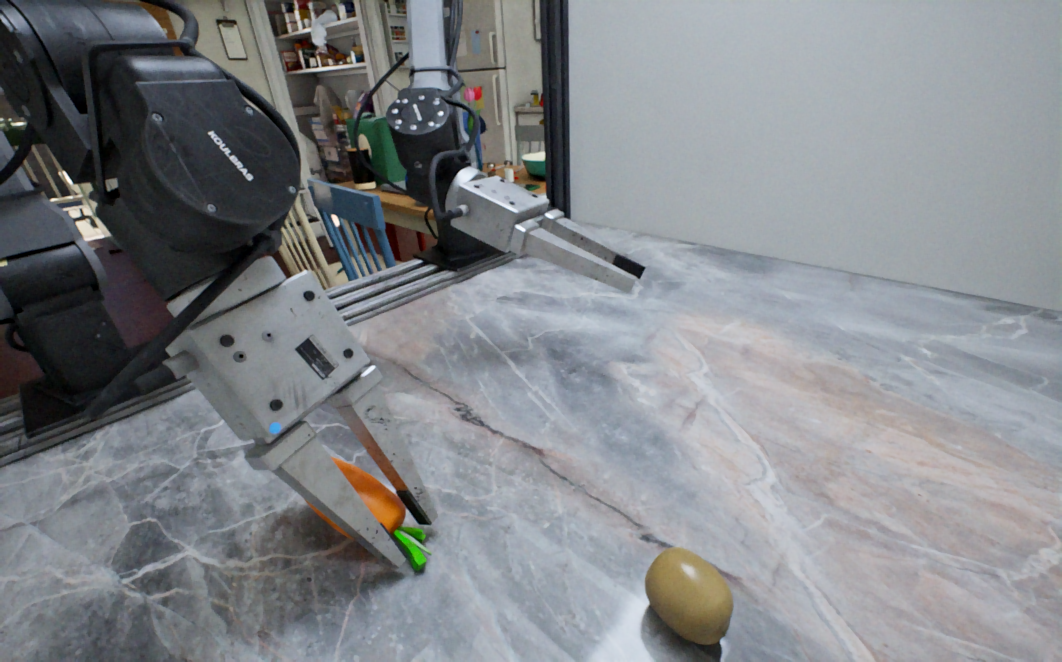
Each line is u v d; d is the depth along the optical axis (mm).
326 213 1322
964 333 549
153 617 294
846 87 640
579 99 928
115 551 339
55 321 438
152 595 307
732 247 834
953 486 354
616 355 542
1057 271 571
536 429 435
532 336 592
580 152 975
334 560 324
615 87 867
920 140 609
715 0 705
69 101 203
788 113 697
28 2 196
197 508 371
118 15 218
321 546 334
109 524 361
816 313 610
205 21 3066
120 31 216
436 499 367
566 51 896
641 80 829
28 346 473
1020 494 345
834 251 727
